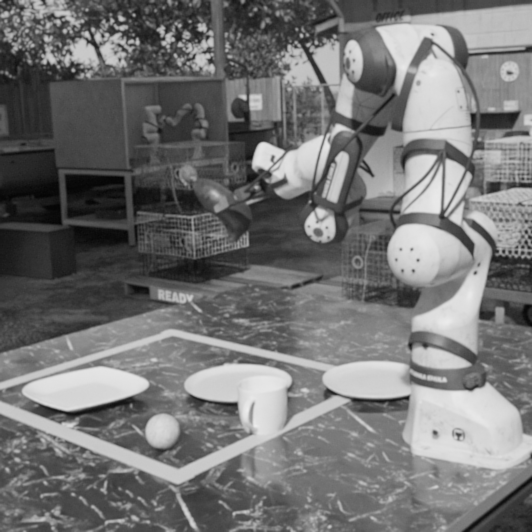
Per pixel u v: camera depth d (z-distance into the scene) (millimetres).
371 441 1525
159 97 10652
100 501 1337
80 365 2020
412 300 5695
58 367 2010
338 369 1873
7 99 14328
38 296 6953
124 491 1368
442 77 1385
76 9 22164
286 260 8042
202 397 1727
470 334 1454
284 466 1437
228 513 1284
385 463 1434
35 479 1423
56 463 1482
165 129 10679
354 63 1449
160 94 10631
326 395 1762
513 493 1423
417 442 1485
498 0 9338
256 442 1539
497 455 1416
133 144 10429
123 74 22128
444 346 1434
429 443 1475
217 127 10189
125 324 2367
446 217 1375
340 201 1692
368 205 7839
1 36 23038
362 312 2400
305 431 1580
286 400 1583
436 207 1388
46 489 1385
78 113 9170
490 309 6036
